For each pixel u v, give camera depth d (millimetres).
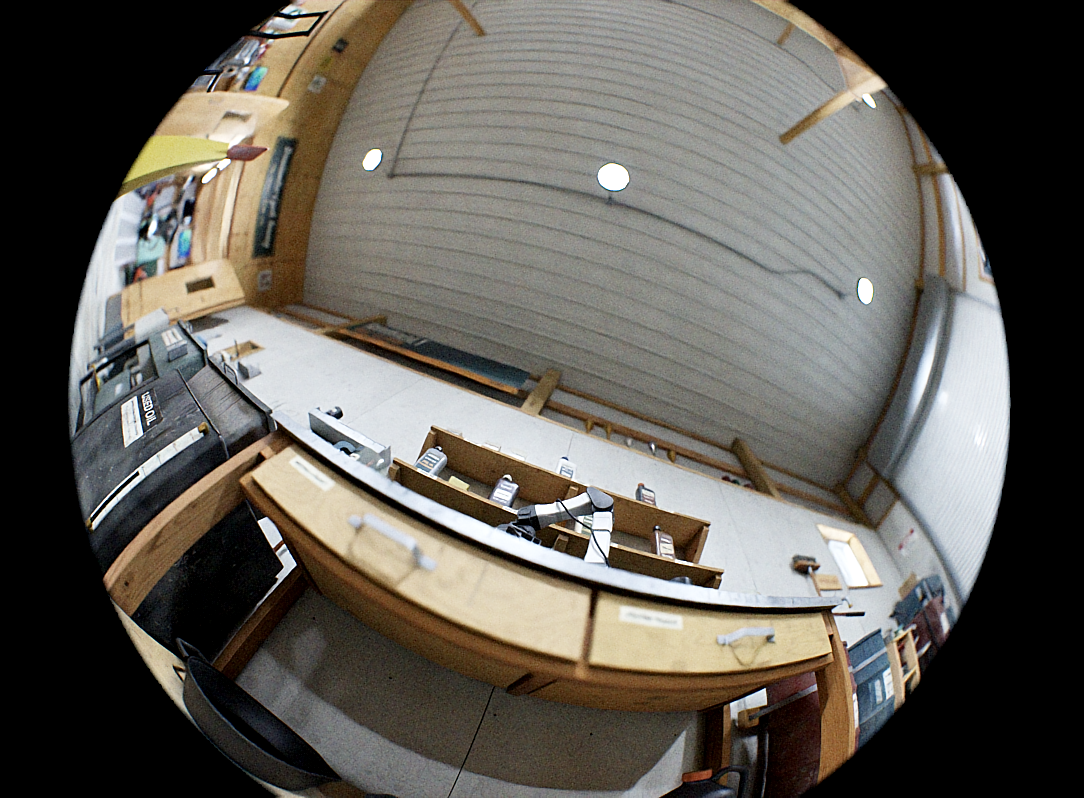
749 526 1528
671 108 1771
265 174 1823
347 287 3441
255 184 1769
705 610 400
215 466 360
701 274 2482
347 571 322
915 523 998
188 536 213
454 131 2346
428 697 486
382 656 551
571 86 1886
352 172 2726
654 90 1692
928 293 925
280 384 1493
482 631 307
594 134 2131
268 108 870
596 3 1004
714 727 396
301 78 1072
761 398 2748
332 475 449
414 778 220
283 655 380
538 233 2709
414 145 2478
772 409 2768
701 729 426
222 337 1696
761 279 2301
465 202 2710
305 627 506
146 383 307
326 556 326
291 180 2318
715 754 282
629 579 420
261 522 720
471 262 2976
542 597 377
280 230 2648
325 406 1487
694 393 2962
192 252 2826
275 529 734
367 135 2453
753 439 2961
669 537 1121
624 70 1632
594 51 1560
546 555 434
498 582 383
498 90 2029
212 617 253
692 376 2900
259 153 588
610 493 1238
